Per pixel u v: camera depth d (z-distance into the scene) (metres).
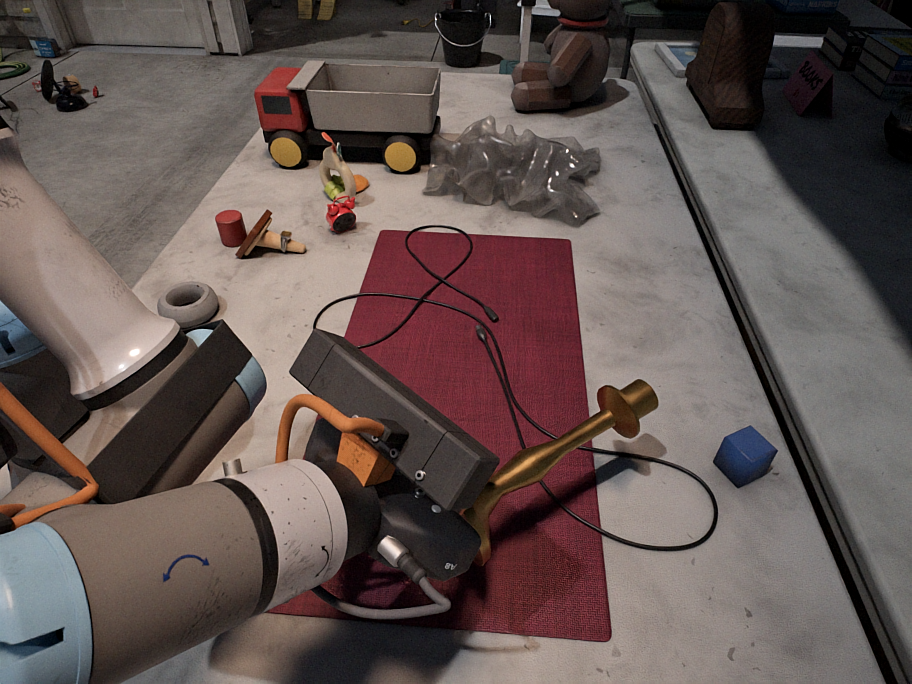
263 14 4.515
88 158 2.683
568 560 0.493
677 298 0.759
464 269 0.799
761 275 0.798
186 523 0.232
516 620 0.456
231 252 0.826
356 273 0.792
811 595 0.474
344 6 4.712
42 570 0.191
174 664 0.432
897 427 0.604
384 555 0.310
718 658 0.439
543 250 0.834
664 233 0.874
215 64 3.651
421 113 0.941
